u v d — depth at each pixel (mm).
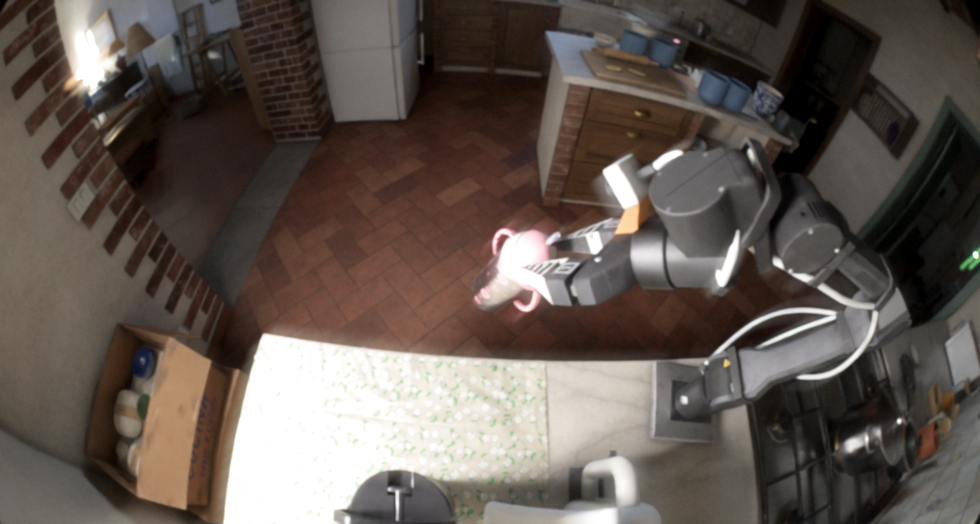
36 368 281
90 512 214
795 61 2261
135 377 691
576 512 299
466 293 1704
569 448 496
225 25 2803
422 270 1768
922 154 846
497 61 3135
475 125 2620
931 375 481
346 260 1776
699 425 500
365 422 499
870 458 319
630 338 1602
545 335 1593
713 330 1643
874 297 181
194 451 691
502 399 541
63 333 438
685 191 185
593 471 412
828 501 366
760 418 550
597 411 534
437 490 253
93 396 538
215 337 1365
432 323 1596
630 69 1430
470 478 462
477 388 550
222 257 1728
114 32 1986
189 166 2287
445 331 1577
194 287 1211
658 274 249
